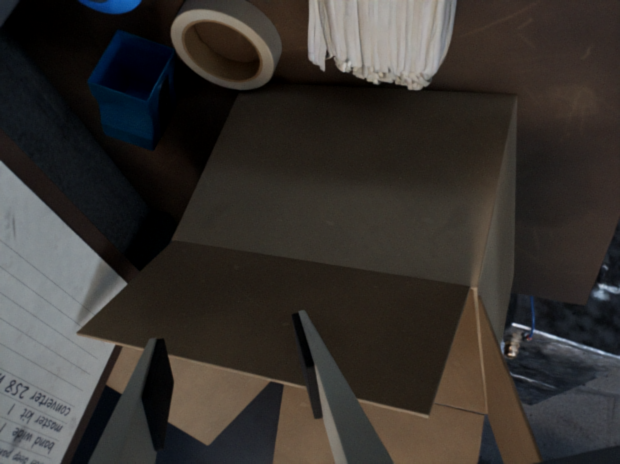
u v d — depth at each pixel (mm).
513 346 1255
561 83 552
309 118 629
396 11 452
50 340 465
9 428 441
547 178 672
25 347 442
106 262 514
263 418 936
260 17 579
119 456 112
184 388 742
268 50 588
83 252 484
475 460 792
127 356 639
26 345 443
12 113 767
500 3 499
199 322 482
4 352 425
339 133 609
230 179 614
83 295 492
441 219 532
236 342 459
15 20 706
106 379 539
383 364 427
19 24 711
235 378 811
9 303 422
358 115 614
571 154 628
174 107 749
